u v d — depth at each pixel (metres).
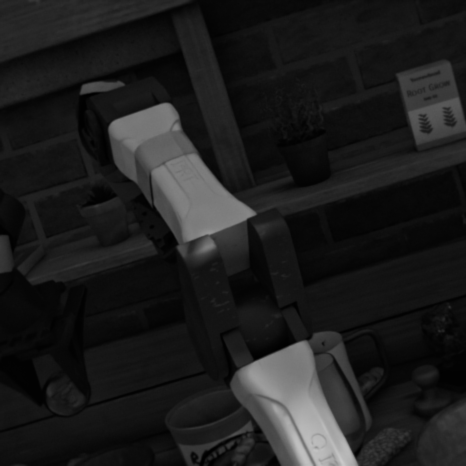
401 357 1.540
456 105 1.355
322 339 1.405
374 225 1.590
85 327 1.629
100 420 1.564
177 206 0.810
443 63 1.345
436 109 1.358
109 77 1.538
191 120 1.552
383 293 1.516
